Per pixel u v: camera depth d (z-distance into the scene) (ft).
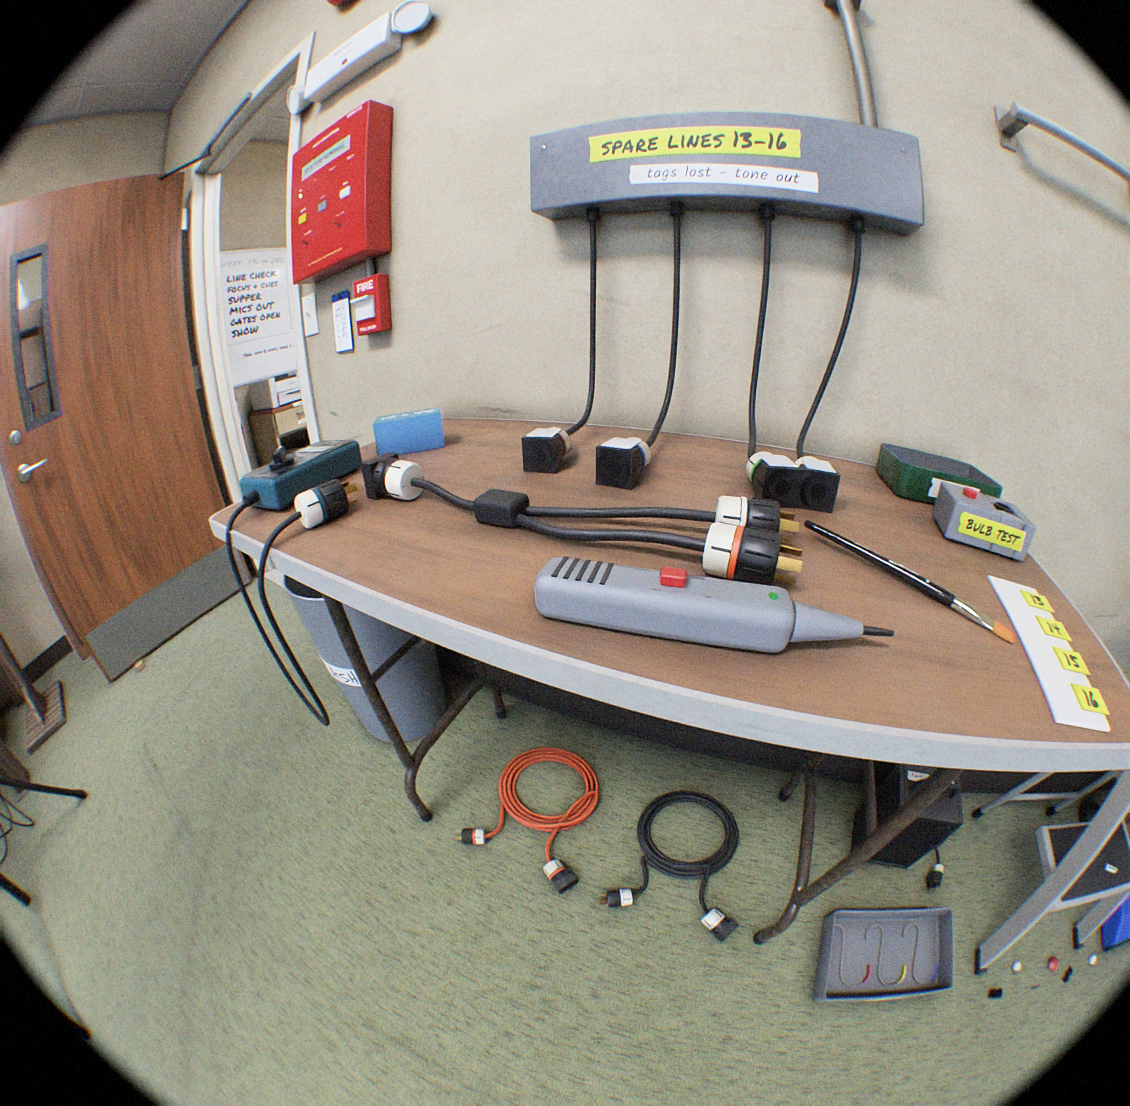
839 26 0.658
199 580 4.554
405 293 2.385
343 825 2.480
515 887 2.222
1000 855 1.582
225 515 1.349
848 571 0.922
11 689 1.807
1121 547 1.059
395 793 2.827
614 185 1.453
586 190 1.506
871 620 0.750
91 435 2.591
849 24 0.583
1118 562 1.095
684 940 1.833
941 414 1.499
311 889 1.930
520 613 0.824
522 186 1.786
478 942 1.832
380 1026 1.159
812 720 0.553
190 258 3.195
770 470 1.211
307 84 1.489
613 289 1.926
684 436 2.062
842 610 0.789
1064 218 0.617
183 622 4.311
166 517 3.921
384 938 1.743
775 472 1.213
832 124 0.933
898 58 0.635
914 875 1.804
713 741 3.101
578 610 0.757
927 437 1.584
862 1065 0.686
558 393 2.328
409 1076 0.882
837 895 1.887
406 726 3.211
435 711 3.452
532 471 1.579
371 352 2.725
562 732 3.486
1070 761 0.337
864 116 0.891
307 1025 0.991
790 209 1.314
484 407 2.566
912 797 0.958
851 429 1.760
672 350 1.809
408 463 1.317
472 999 1.460
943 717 0.499
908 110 0.809
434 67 1.443
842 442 1.809
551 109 1.482
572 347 2.165
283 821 2.374
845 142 0.957
